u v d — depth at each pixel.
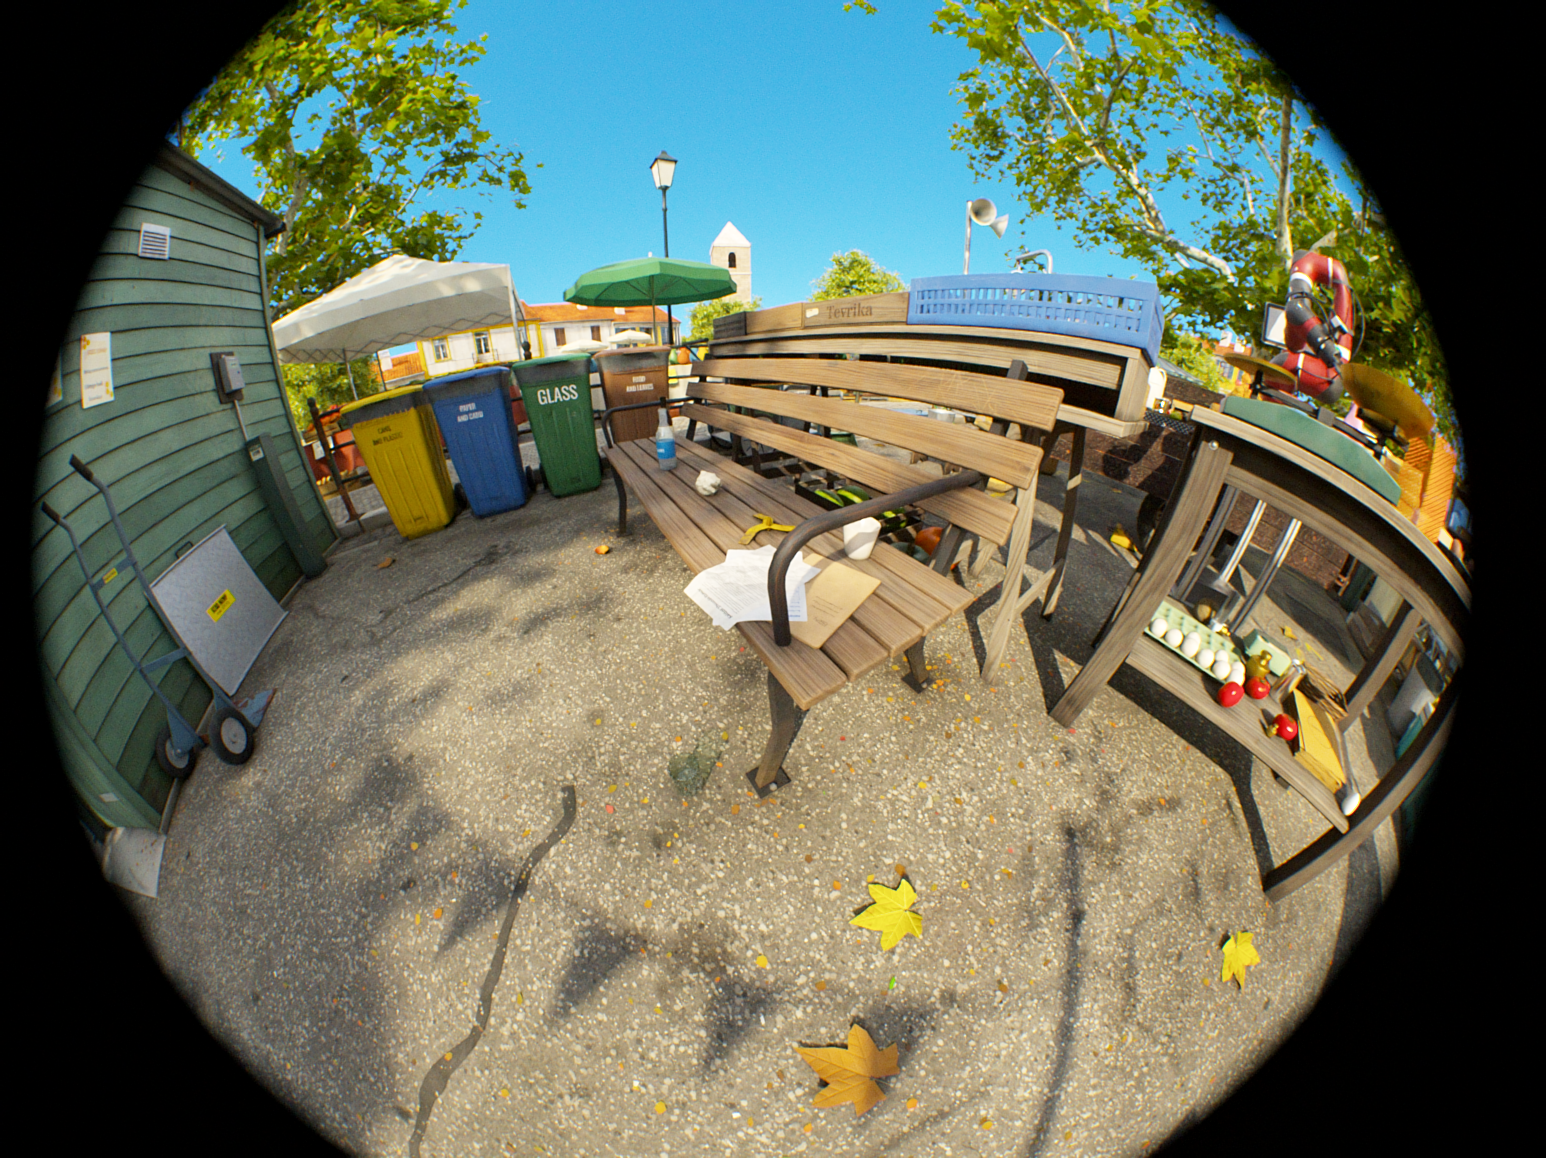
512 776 0.677
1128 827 0.467
